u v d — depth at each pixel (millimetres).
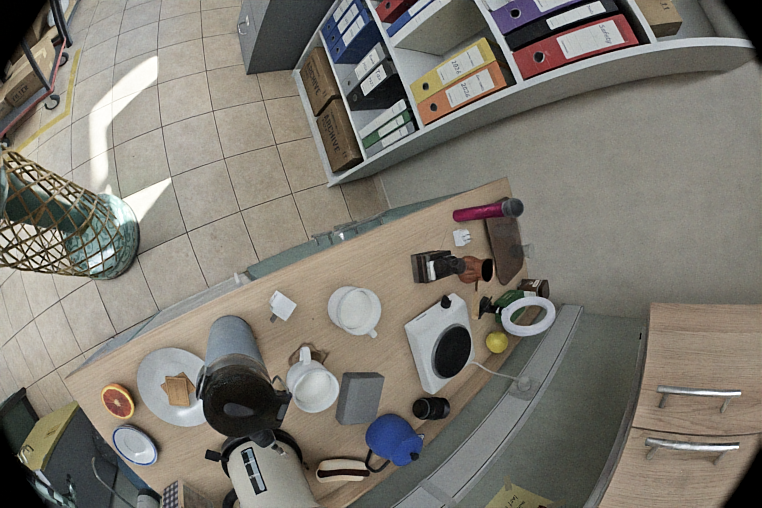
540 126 744
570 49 347
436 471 476
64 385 462
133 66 697
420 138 851
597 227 716
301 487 295
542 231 907
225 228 1129
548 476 362
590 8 249
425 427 640
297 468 345
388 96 980
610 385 498
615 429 367
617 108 498
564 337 745
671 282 513
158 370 304
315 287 491
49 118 368
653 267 567
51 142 428
